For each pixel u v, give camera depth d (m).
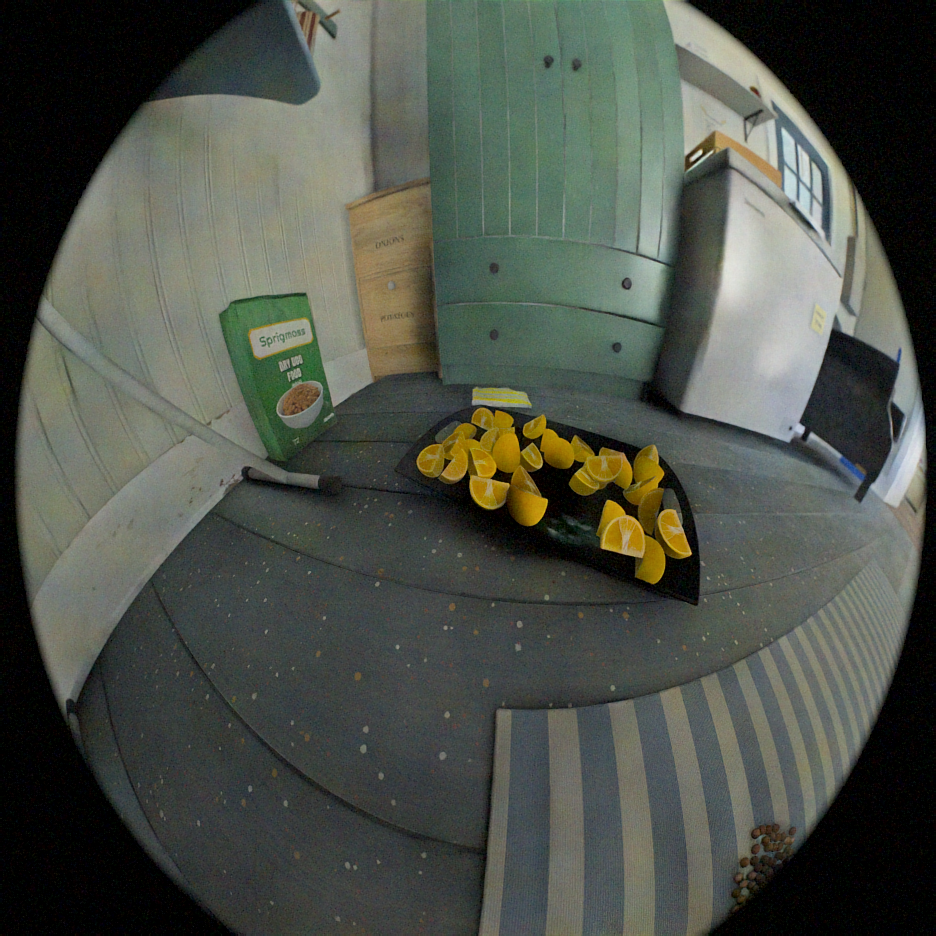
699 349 0.453
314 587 0.221
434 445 0.388
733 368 0.425
